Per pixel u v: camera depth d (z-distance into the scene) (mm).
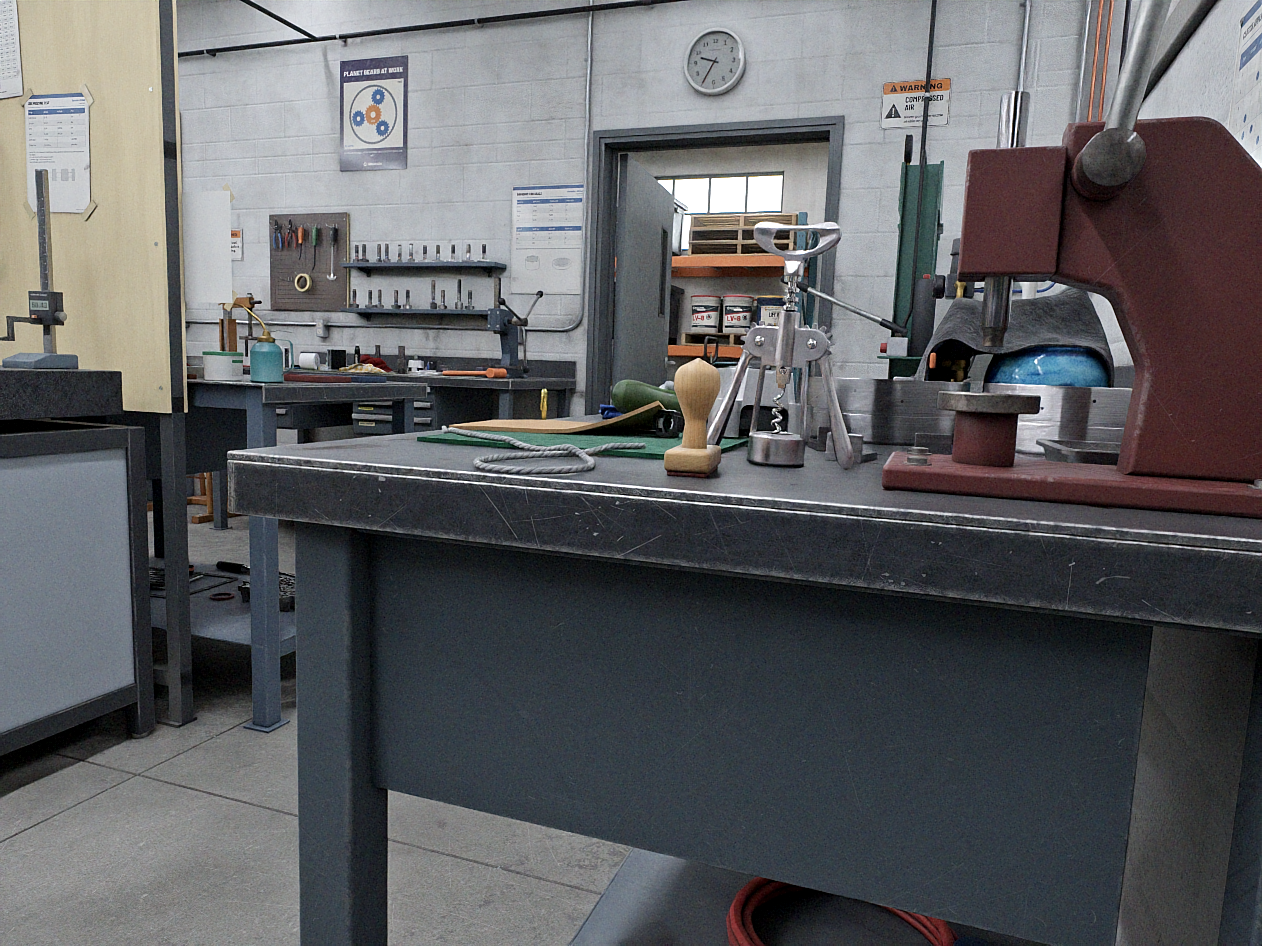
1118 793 482
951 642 503
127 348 2092
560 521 526
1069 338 1067
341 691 629
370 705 653
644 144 4430
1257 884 444
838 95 4020
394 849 1671
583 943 1090
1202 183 490
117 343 2102
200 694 2393
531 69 4522
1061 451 641
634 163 4746
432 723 635
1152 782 921
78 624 1931
